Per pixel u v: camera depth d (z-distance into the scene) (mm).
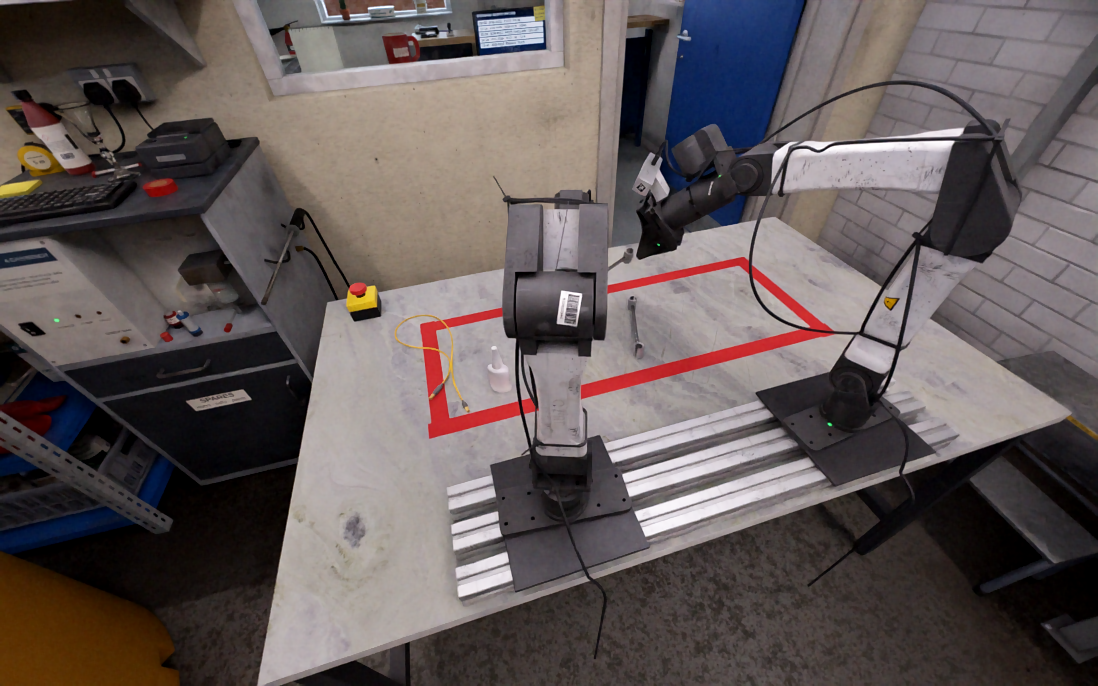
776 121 1896
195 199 925
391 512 678
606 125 1521
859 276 1095
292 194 1419
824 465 657
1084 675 1043
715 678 1069
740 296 1055
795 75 1756
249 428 1375
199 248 1086
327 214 1492
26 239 867
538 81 1384
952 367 854
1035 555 1247
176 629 1200
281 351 1209
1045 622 1121
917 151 452
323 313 1507
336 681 631
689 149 630
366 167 1422
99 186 953
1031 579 1186
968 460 909
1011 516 1092
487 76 1371
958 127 1522
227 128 1253
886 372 599
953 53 1491
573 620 1175
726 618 1163
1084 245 1275
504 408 824
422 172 1480
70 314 989
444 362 926
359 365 930
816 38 1635
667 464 676
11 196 980
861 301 1020
